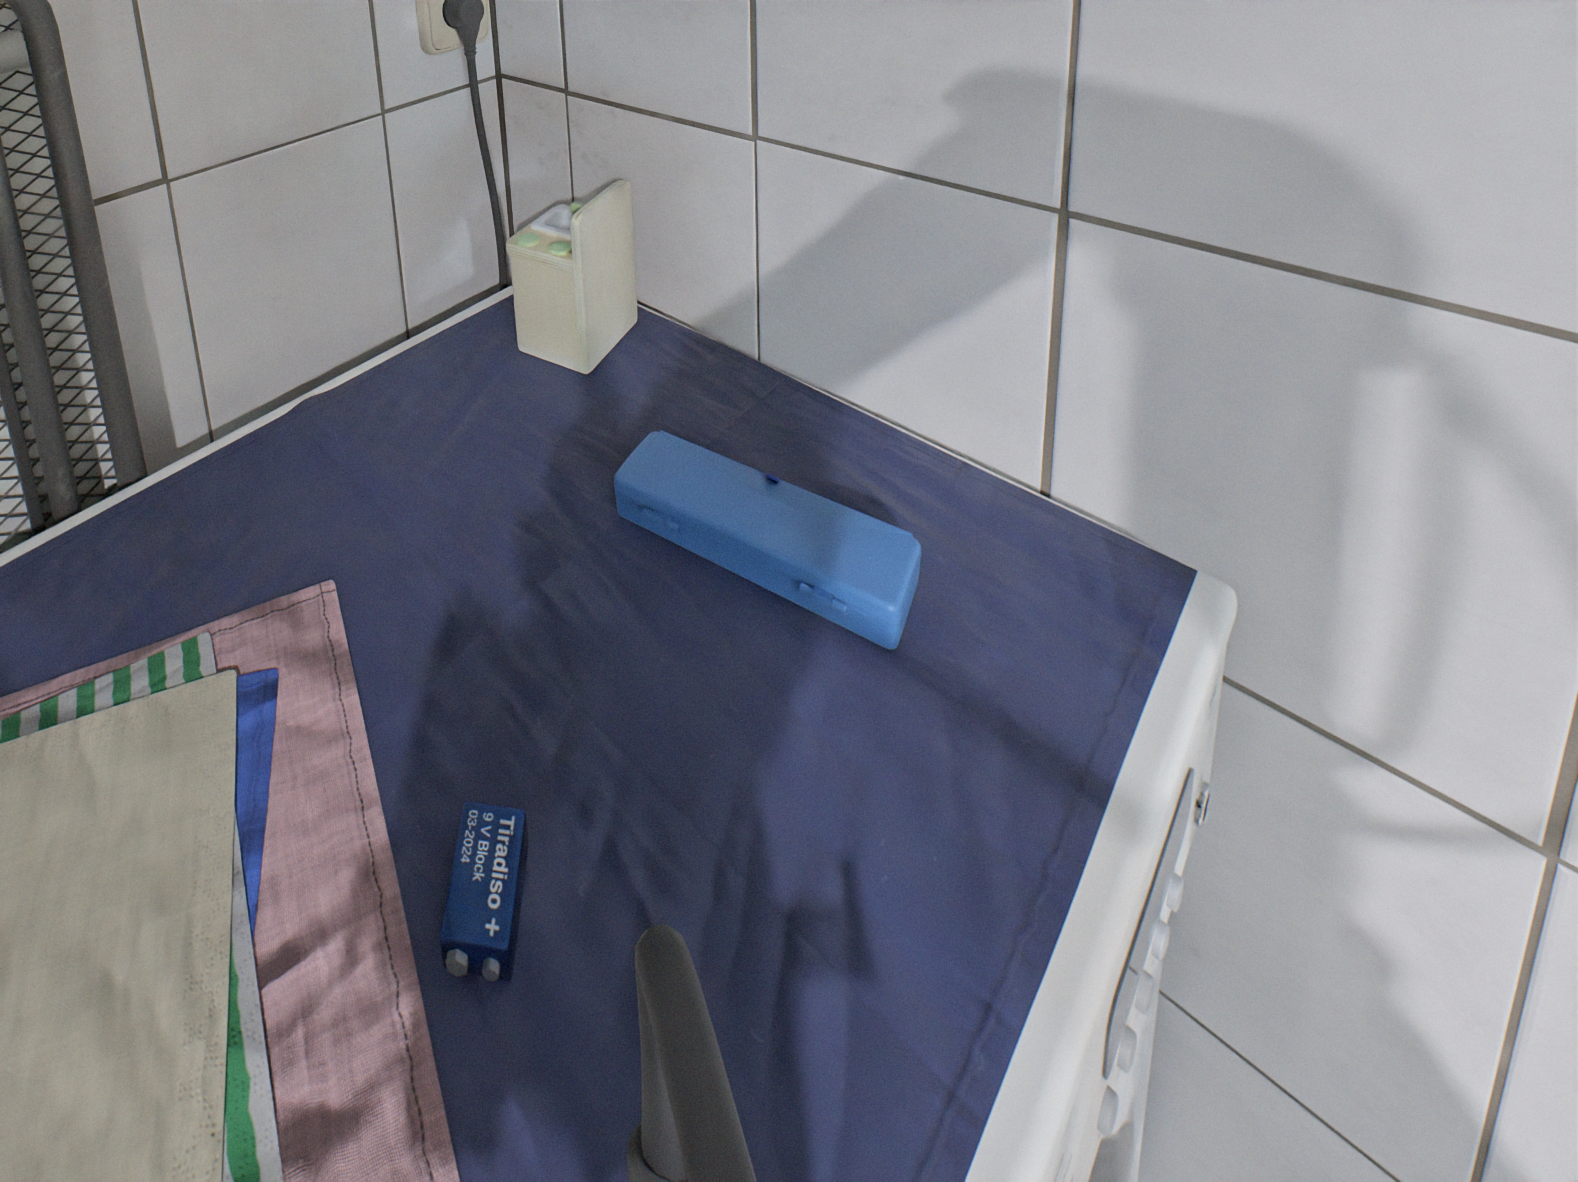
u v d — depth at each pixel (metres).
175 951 0.317
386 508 0.525
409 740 0.390
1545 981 0.388
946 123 0.523
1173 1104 0.534
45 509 0.603
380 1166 0.263
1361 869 0.434
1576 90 0.331
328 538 0.509
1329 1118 0.467
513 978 0.305
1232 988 0.493
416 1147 0.266
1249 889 0.476
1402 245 0.377
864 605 0.411
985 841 0.333
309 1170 0.263
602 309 0.650
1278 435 0.425
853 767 0.363
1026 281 0.504
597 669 0.415
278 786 0.374
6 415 0.566
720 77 0.649
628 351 0.666
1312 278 0.404
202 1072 0.285
